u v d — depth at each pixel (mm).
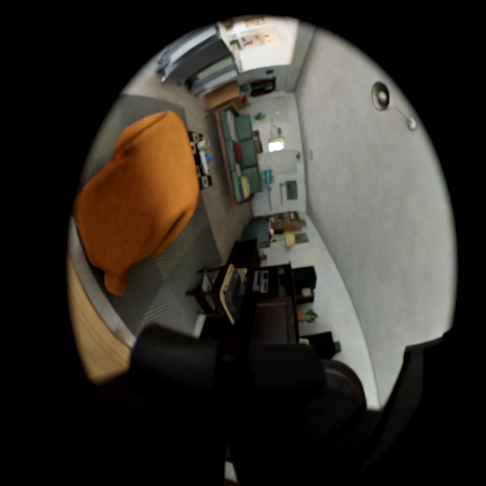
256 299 1750
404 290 584
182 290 1154
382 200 808
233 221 2885
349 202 1580
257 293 1928
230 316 1207
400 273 651
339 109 942
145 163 279
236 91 1130
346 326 1518
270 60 1079
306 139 2930
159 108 456
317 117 1737
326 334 1253
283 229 3792
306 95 1722
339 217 2053
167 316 891
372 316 1142
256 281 2050
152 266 772
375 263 1104
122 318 411
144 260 684
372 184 916
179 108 739
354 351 1219
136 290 583
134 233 335
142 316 607
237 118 1773
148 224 396
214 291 1126
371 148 713
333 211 2292
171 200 392
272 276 2183
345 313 1669
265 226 3509
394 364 546
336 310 1762
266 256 3021
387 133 379
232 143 1808
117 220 229
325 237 3027
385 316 868
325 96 1079
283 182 4433
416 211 349
